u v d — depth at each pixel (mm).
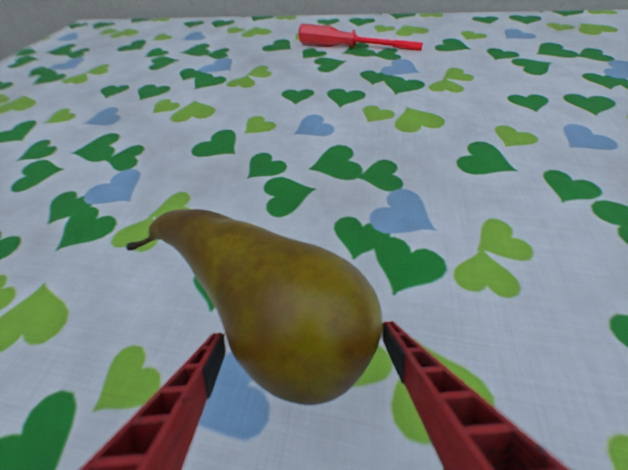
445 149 346
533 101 397
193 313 237
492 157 332
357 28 609
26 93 516
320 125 394
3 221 318
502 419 66
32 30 957
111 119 440
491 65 470
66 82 534
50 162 381
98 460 61
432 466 169
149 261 272
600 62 453
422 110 401
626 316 214
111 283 260
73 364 218
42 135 424
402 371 97
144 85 506
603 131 348
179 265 267
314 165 343
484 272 243
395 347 103
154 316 238
